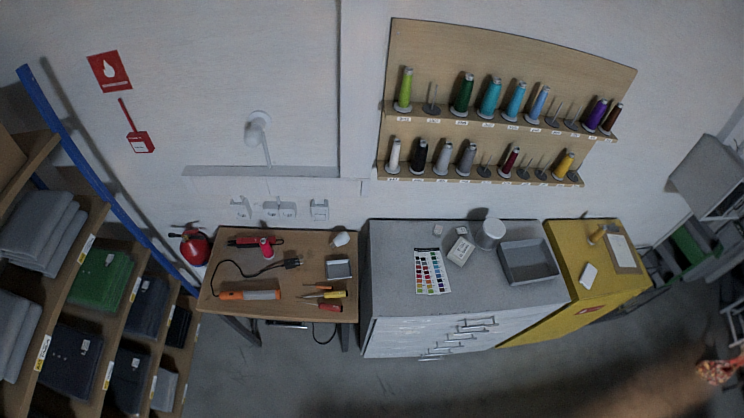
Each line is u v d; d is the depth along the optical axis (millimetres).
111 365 891
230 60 752
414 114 804
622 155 999
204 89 819
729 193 720
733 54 528
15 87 690
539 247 1218
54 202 771
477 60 739
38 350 562
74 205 853
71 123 863
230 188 1082
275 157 1046
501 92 813
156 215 1334
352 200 1234
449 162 1045
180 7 617
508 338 1590
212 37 694
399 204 1255
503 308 1032
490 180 994
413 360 1766
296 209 1269
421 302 1055
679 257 1886
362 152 952
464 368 1718
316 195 1114
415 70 774
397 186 1167
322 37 715
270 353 1762
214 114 893
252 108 882
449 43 707
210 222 1370
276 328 1881
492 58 730
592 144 948
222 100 854
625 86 738
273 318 1109
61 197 793
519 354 1758
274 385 1622
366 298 1364
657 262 2129
